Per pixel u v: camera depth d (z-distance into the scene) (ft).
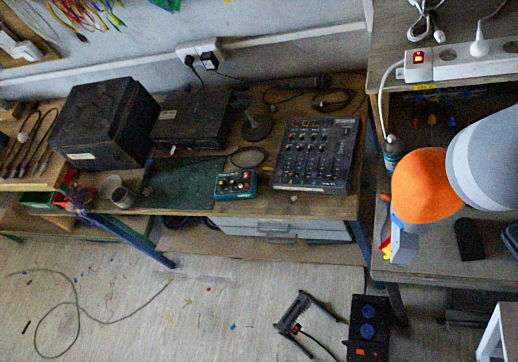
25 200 7.200
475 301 4.903
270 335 6.377
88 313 7.854
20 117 6.840
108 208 5.262
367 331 5.478
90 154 5.261
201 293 7.177
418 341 5.601
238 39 4.850
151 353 6.964
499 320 3.171
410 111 4.325
